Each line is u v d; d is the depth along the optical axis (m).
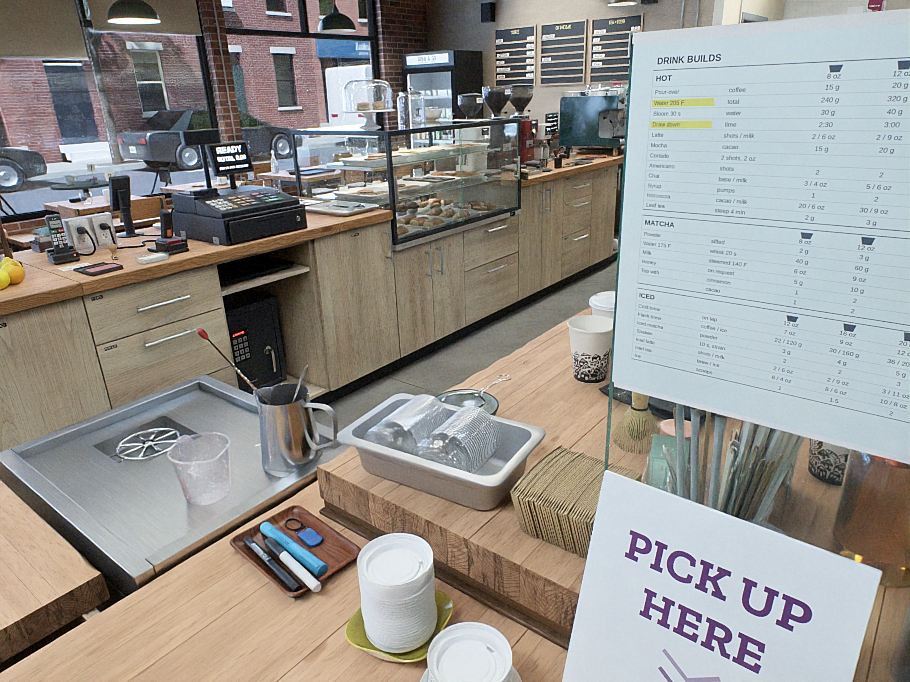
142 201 4.548
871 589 0.449
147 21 5.193
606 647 0.575
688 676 0.529
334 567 0.845
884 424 0.469
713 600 0.516
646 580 0.551
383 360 3.368
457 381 3.411
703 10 6.540
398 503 0.851
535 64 7.859
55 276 2.168
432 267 3.533
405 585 0.671
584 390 1.148
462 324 3.875
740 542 0.503
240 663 0.714
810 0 7.972
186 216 2.638
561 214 4.573
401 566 0.710
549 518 0.739
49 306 2.037
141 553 0.900
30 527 0.958
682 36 0.472
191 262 2.370
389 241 3.218
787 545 0.482
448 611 0.748
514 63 8.022
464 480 0.789
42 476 1.062
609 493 0.572
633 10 6.965
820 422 0.497
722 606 0.512
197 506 1.000
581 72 7.535
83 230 2.448
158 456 1.207
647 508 0.550
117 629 0.766
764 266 0.487
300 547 0.863
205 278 2.451
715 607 0.515
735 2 6.659
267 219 2.616
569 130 5.347
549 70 7.778
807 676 0.474
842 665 0.460
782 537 0.484
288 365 3.253
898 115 0.407
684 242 0.519
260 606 0.793
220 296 2.541
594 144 5.248
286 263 2.921
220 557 0.880
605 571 0.575
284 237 2.680
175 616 0.782
